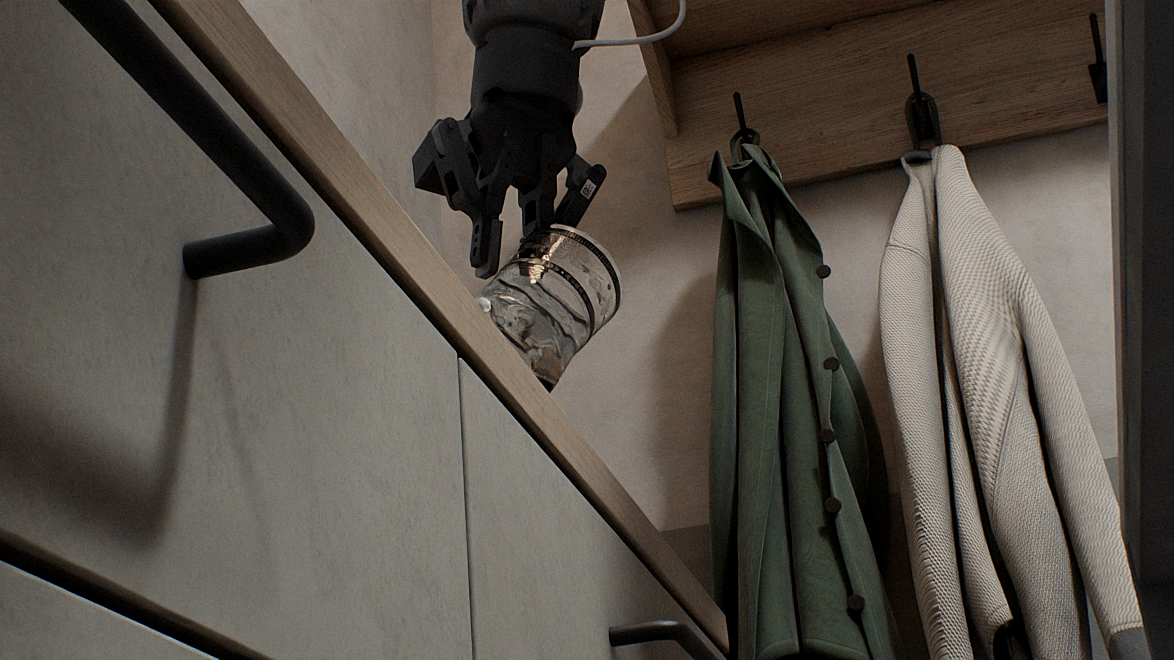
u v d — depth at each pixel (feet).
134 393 1.215
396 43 6.863
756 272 6.013
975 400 5.332
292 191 1.266
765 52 6.842
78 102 1.216
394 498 1.733
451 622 1.840
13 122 1.120
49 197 1.148
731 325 5.929
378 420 1.731
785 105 6.705
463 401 2.061
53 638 1.046
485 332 2.197
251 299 1.462
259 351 1.457
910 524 5.438
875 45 6.708
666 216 6.713
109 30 1.036
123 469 1.177
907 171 6.297
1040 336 5.476
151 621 1.211
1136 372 2.072
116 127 1.269
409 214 6.577
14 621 1.008
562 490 2.483
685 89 6.874
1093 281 6.087
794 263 6.074
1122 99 1.582
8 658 0.994
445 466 1.930
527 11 3.560
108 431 1.166
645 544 3.012
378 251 1.843
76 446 1.119
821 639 5.202
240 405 1.395
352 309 1.718
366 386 1.714
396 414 1.792
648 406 6.373
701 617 3.468
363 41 6.418
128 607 1.174
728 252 6.179
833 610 5.250
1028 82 6.441
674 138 6.786
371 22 6.572
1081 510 5.009
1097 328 6.006
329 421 1.591
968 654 4.938
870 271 6.356
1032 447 5.180
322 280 1.647
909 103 6.433
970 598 5.018
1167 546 2.723
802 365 5.785
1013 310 5.635
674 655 3.117
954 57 6.581
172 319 1.300
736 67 6.850
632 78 7.052
